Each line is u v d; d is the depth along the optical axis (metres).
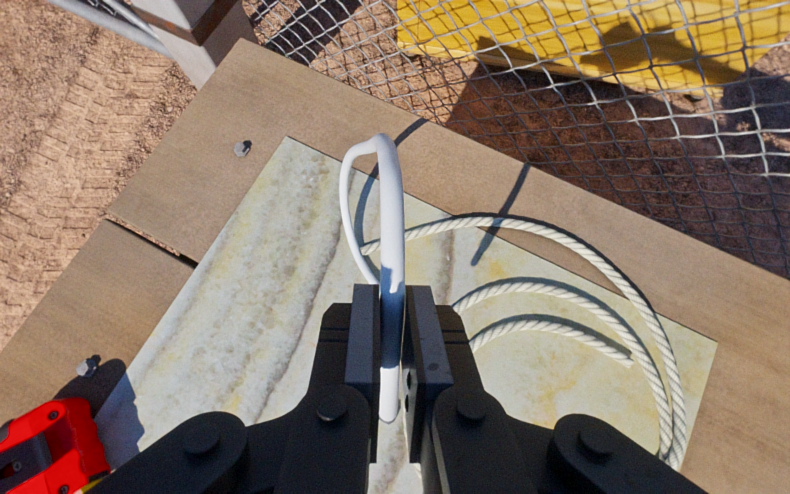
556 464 0.061
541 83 1.171
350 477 0.055
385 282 0.097
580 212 0.316
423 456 0.073
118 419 0.278
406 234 0.305
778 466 0.263
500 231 0.313
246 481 0.058
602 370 0.281
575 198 0.320
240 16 0.903
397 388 0.112
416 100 1.163
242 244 0.313
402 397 0.279
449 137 0.338
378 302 0.095
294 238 0.313
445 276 0.302
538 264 0.303
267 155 0.336
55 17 1.279
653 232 0.310
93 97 1.188
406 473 0.265
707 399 0.276
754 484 0.260
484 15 1.009
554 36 1.027
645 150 1.103
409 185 0.326
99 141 1.145
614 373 0.280
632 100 1.149
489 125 1.135
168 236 0.317
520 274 0.302
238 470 0.057
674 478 0.057
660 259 0.304
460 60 1.200
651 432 0.269
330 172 0.329
